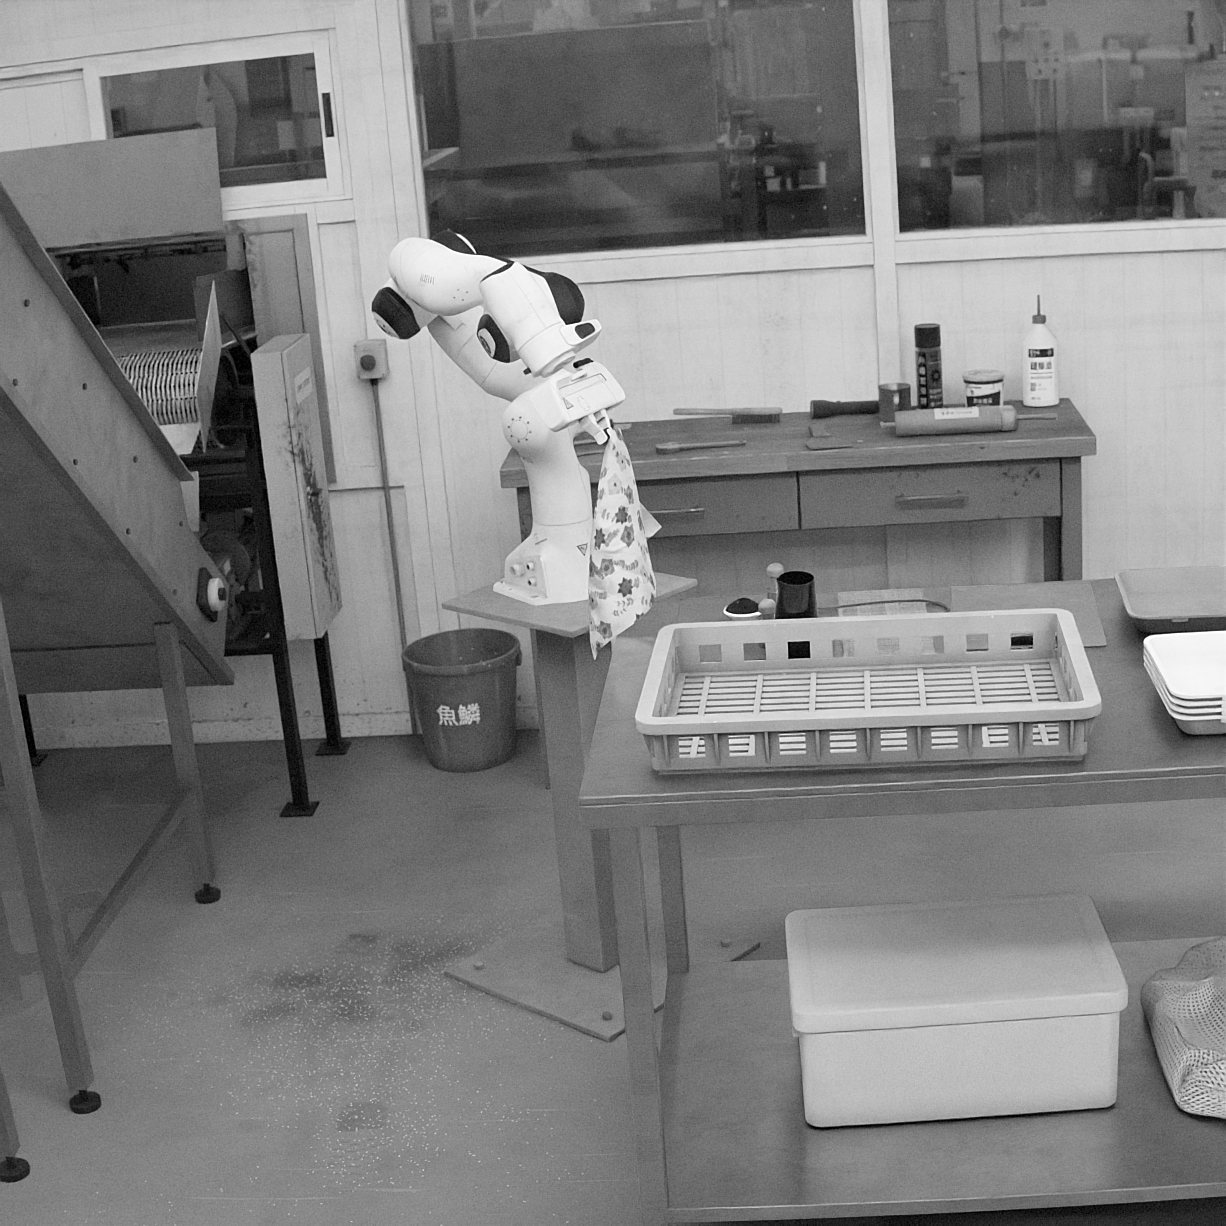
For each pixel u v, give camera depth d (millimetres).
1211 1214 2865
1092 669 2756
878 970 2904
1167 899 3877
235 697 5159
